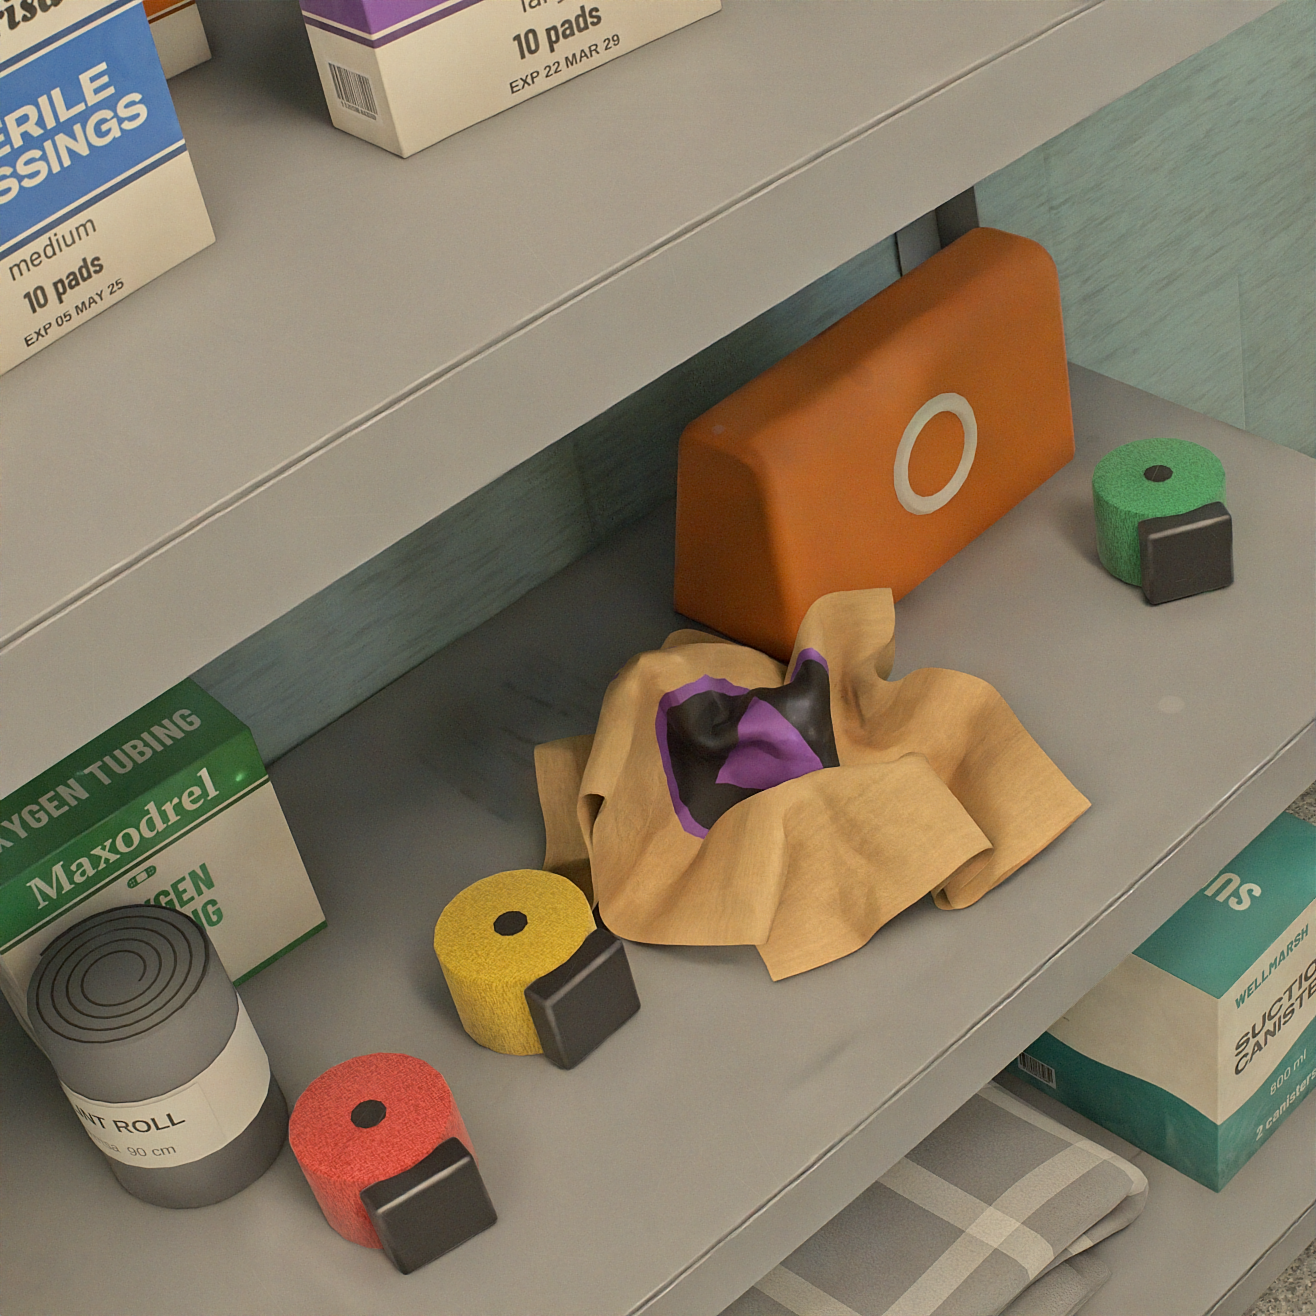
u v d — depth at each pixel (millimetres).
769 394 1117
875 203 716
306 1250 924
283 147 771
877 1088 941
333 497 616
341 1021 1027
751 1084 956
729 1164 923
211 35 879
